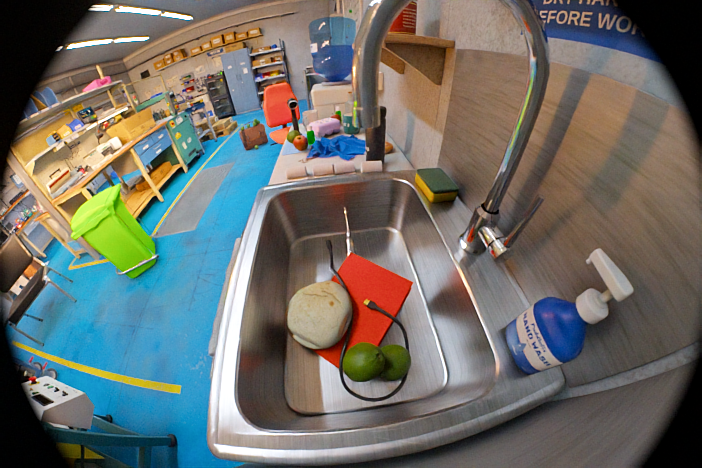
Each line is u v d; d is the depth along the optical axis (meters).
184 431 0.683
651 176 0.081
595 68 0.099
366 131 0.611
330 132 0.906
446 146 0.447
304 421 0.243
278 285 0.430
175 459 0.576
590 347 0.153
